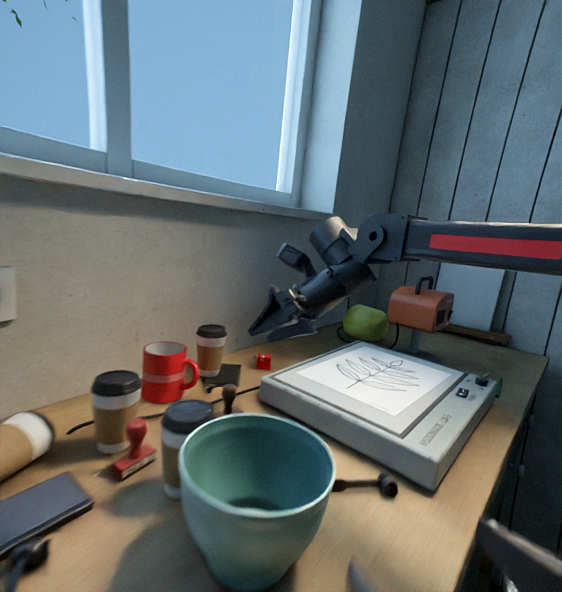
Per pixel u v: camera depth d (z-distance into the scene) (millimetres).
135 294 740
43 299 619
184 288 829
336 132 1213
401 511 482
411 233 466
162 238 763
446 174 1426
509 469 1070
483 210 1358
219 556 331
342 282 538
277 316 535
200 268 853
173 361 673
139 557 388
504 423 747
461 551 438
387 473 519
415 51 1460
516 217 1300
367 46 1205
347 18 1165
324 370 769
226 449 455
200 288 865
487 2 1326
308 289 552
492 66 1321
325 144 1242
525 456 1347
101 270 680
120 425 523
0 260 568
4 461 456
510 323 1334
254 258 989
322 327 1313
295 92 1235
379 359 871
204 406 473
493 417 767
